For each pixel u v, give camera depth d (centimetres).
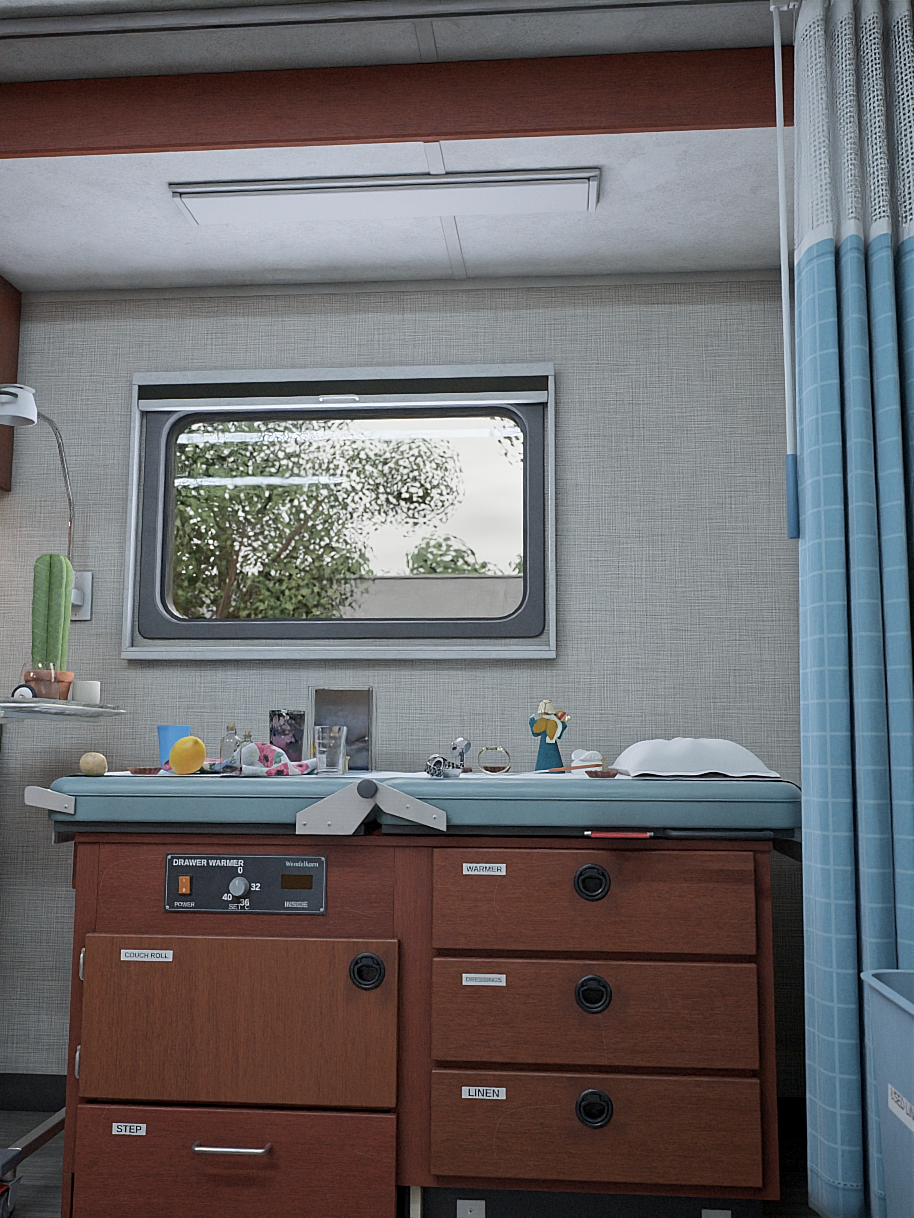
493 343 288.9
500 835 211.8
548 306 288.9
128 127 228.9
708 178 240.0
